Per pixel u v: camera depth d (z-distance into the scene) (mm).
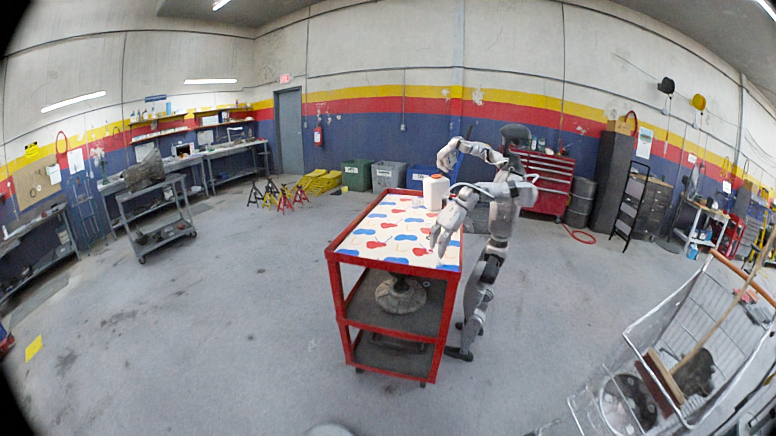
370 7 3326
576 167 3220
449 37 3176
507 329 1483
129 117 2195
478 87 3356
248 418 782
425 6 3060
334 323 1528
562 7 2263
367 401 1013
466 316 1150
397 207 1318
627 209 2337
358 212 3390
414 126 3955
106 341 729
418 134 3984
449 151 1153
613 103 2594
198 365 972
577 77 2700
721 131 1540
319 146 4753
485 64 3172
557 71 2796
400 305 1017
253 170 5093
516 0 2536
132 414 436
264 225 2880
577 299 1691
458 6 2834
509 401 974
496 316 1611
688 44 1358
